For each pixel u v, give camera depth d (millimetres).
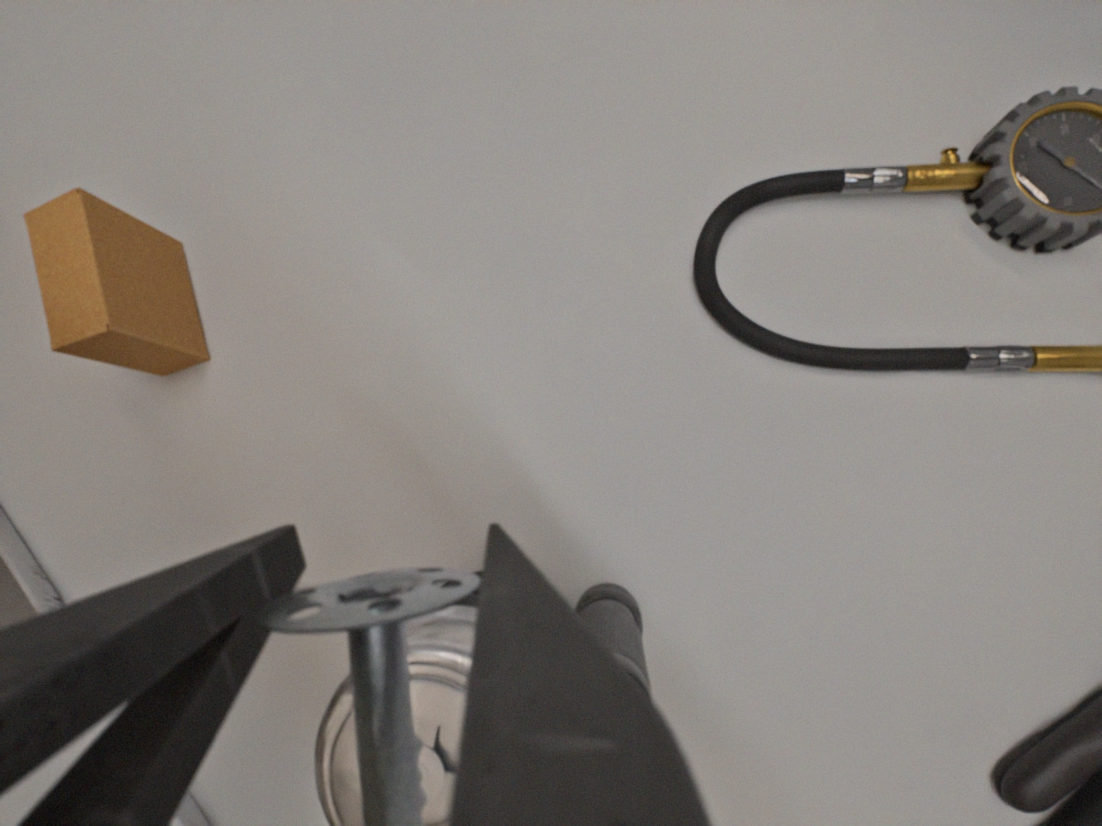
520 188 338
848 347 304
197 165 358
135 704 87
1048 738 274
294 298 343
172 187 358
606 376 322
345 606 91
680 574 307
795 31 334
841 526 303
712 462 312
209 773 317
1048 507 295
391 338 335
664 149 333
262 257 347
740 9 339
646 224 329
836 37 332
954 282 311
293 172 352
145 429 342
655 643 304
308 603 95
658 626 305
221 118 360
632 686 60
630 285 326
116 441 343
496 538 102
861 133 324
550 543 314
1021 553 294
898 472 303
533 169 339
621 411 319
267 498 331
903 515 301
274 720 317
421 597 94
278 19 364
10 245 363
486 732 55
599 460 317
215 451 337
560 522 315
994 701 287
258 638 102
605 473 316
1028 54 321
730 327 309
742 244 323
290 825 310
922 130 322
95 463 342
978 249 312
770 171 327
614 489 315
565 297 329
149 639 79
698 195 329
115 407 345
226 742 318
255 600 101
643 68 340
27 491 344
